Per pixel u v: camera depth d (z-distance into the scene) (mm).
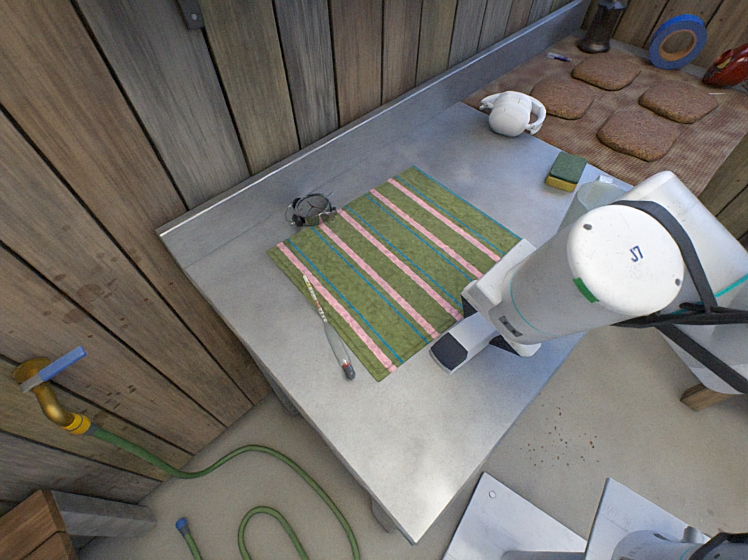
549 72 1168
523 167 908
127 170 592
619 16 1279
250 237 790
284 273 734
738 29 1098
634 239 311
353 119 873
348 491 1263
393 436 556
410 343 639
